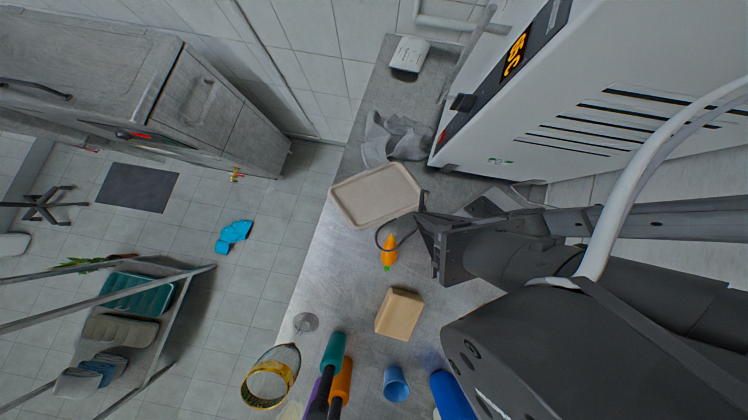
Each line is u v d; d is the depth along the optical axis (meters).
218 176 1.388
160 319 1.089
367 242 0.441
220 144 0.764
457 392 0.358
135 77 0.508
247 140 0.895
